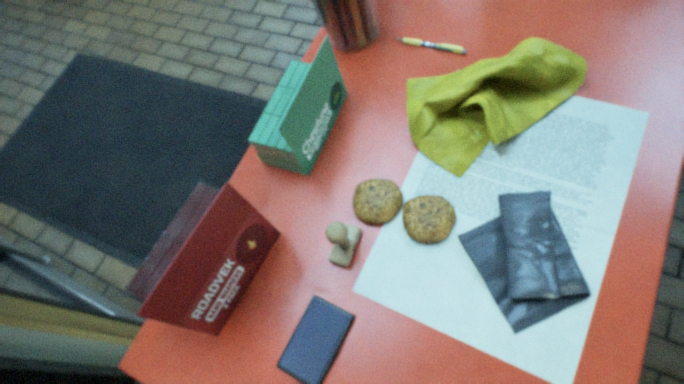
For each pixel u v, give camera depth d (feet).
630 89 2.171
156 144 6.735
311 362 1.885
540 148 2.135
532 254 1.825
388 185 2.148
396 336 1.898
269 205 2.323
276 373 1.937
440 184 2.165
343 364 1.894
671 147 2.001
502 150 2.173
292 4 7.511
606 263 1.845
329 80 2.271
